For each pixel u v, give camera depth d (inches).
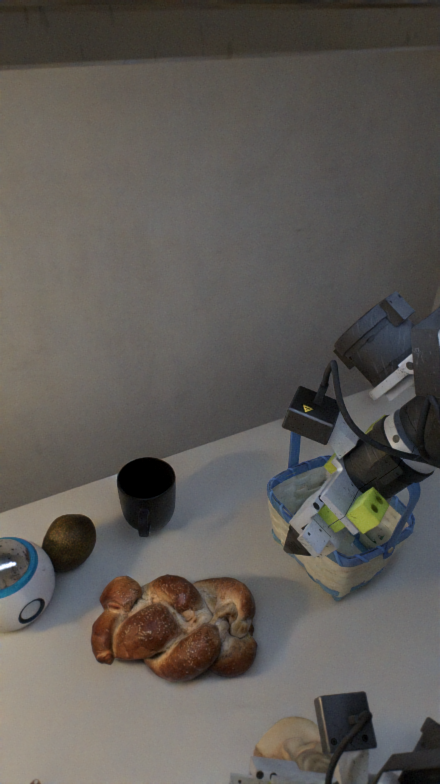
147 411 44.72
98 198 33.19
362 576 30.11
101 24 6.79
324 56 35.28
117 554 33.38
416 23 8.74
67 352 38.02
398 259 49.51
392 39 8.70
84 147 31.20
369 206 44.27
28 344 36.24
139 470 34.68
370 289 49.89
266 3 7.66
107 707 26.62
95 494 37.02
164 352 42.21
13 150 29.52
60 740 25.46
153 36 7.12
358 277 48.23
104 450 44.77
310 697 27.20
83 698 26.91
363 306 50.71
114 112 30.95
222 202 37.50
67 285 35.30
